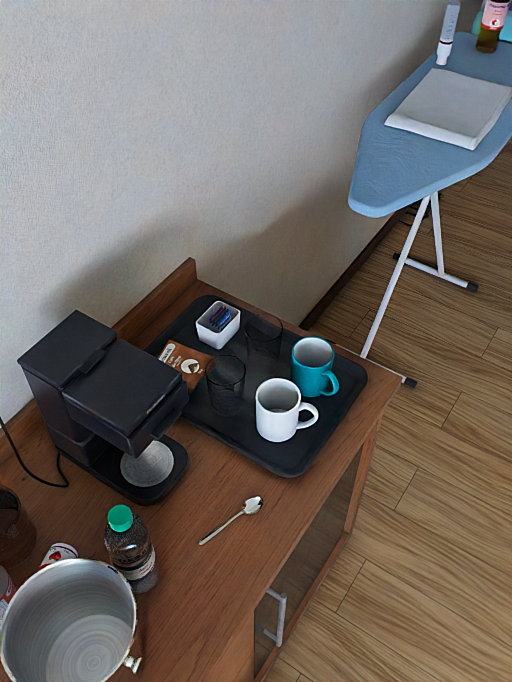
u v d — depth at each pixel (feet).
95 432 3.358
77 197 3.623
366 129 5.669
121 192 3.927
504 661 5.504
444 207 9.634
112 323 4.437
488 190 9.913
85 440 3.683
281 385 3.996
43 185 3.371
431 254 8.939
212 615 3.362
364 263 8.817
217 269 5.398
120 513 2.964
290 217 6.208
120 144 3.737
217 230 5.119
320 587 5.917
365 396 4.289
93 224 3.834
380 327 8.039
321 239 7.173
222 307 4.519
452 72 6.299
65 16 3.039
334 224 7.321
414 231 7.070
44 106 3.159
